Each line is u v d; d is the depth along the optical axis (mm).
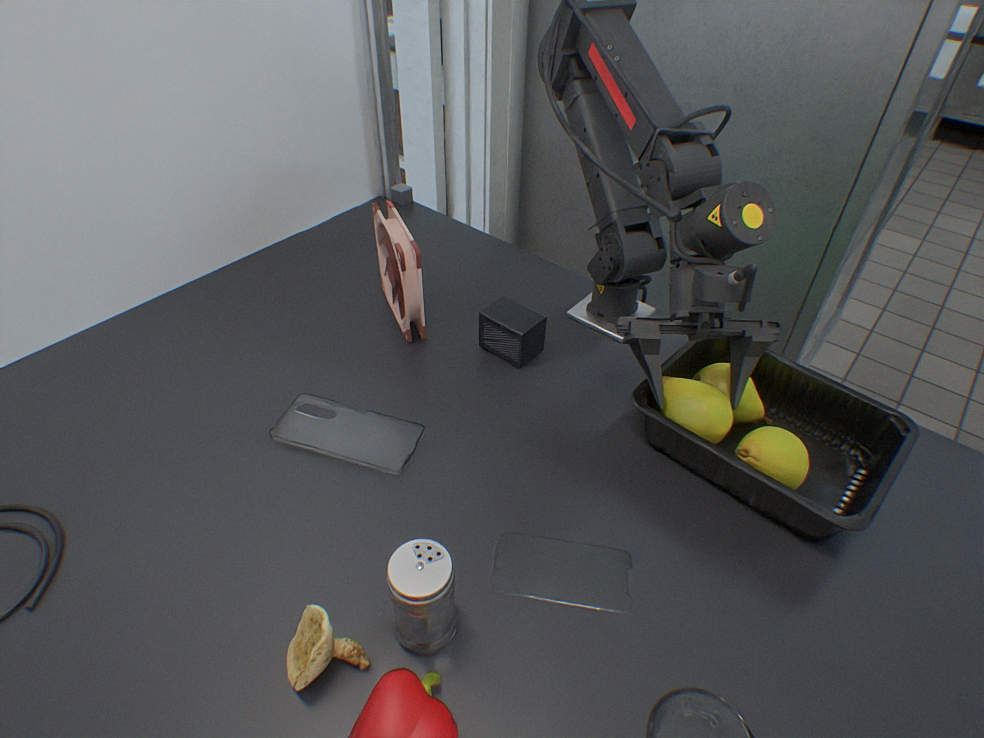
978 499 662
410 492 650
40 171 718
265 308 882
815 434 724
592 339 848
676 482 669
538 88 1498
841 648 539
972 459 703
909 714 500
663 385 673
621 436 716
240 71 847
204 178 873
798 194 1246
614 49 704
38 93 685
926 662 531
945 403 1883
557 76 791
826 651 536
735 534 622
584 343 841
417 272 767
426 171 1644
